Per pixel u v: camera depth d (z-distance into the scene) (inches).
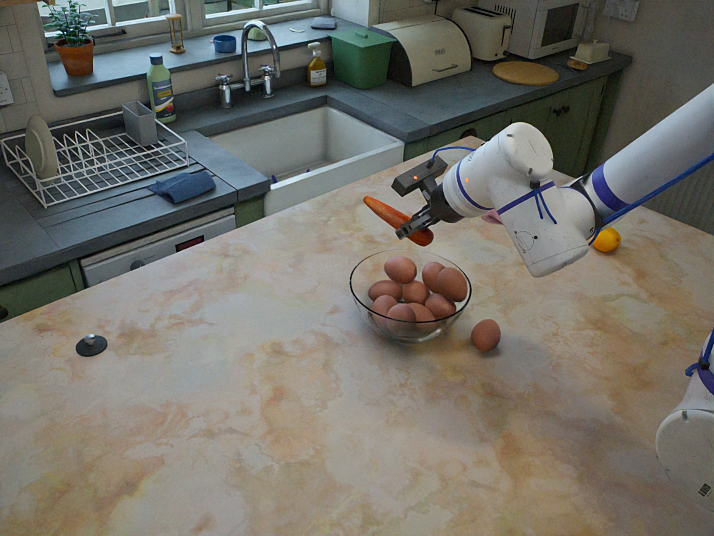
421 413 46.46
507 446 44.32
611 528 39.45
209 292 57.07
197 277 58.83
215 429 44.49
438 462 42.98
